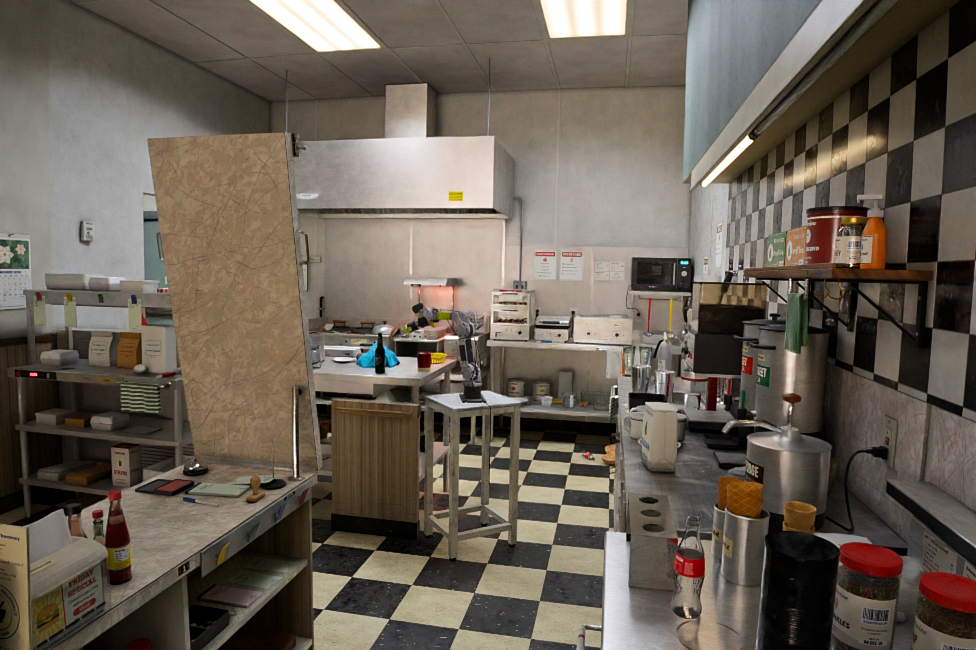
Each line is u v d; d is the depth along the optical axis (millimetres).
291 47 4688
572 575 3016
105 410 3809
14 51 3468
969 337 1135
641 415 2235
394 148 4969
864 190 1659
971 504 1092
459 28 4277
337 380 3470
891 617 880
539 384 5611
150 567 1441
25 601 1032
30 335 3489
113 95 4232
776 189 2588
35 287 3701
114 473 3401
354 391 3727
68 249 3931
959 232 1180
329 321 6238
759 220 2880
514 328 5331
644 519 1199
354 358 3963
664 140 5504
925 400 1291
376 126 6031
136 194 4502
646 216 5587
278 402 2143
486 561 3150
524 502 3990
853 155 1742
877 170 1576
